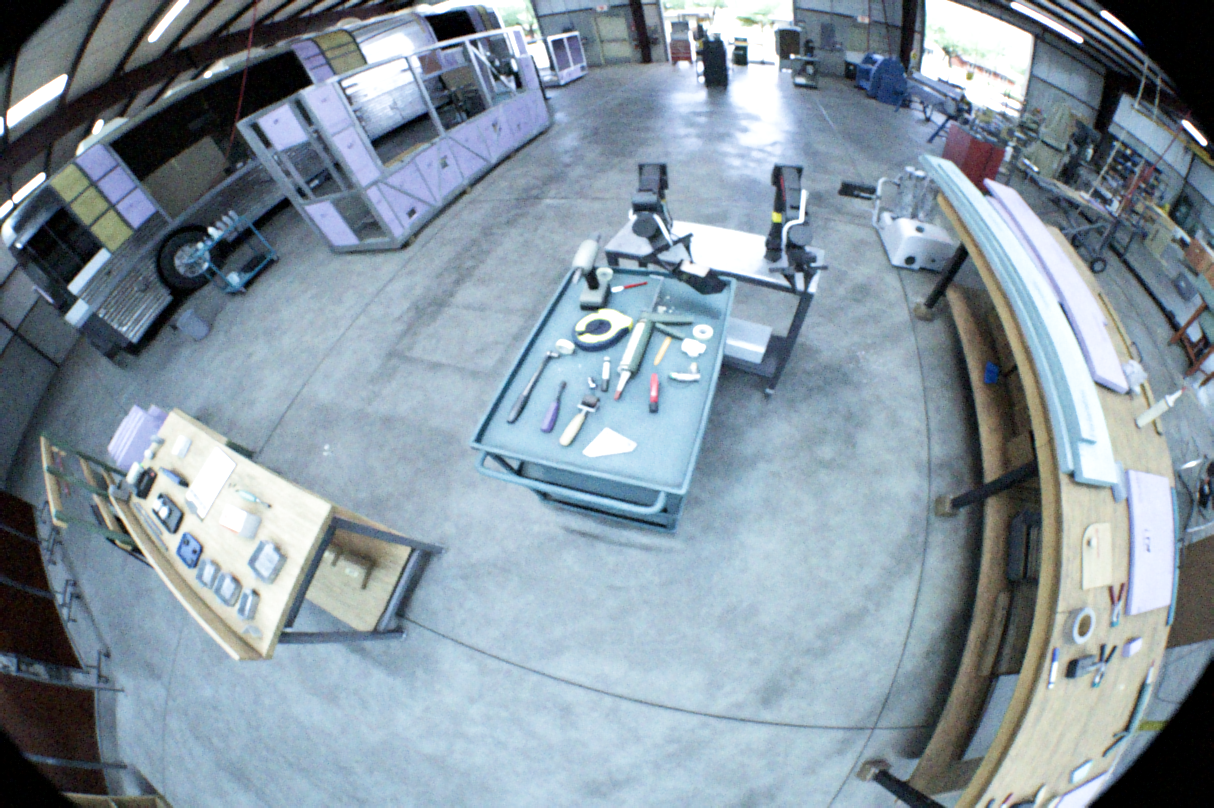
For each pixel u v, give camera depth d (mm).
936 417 1691
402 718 1287
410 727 1257
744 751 1029
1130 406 630
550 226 3168
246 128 2042
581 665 1388
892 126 4183
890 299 2177
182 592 850
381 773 1083
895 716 940
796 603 1381
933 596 1223
